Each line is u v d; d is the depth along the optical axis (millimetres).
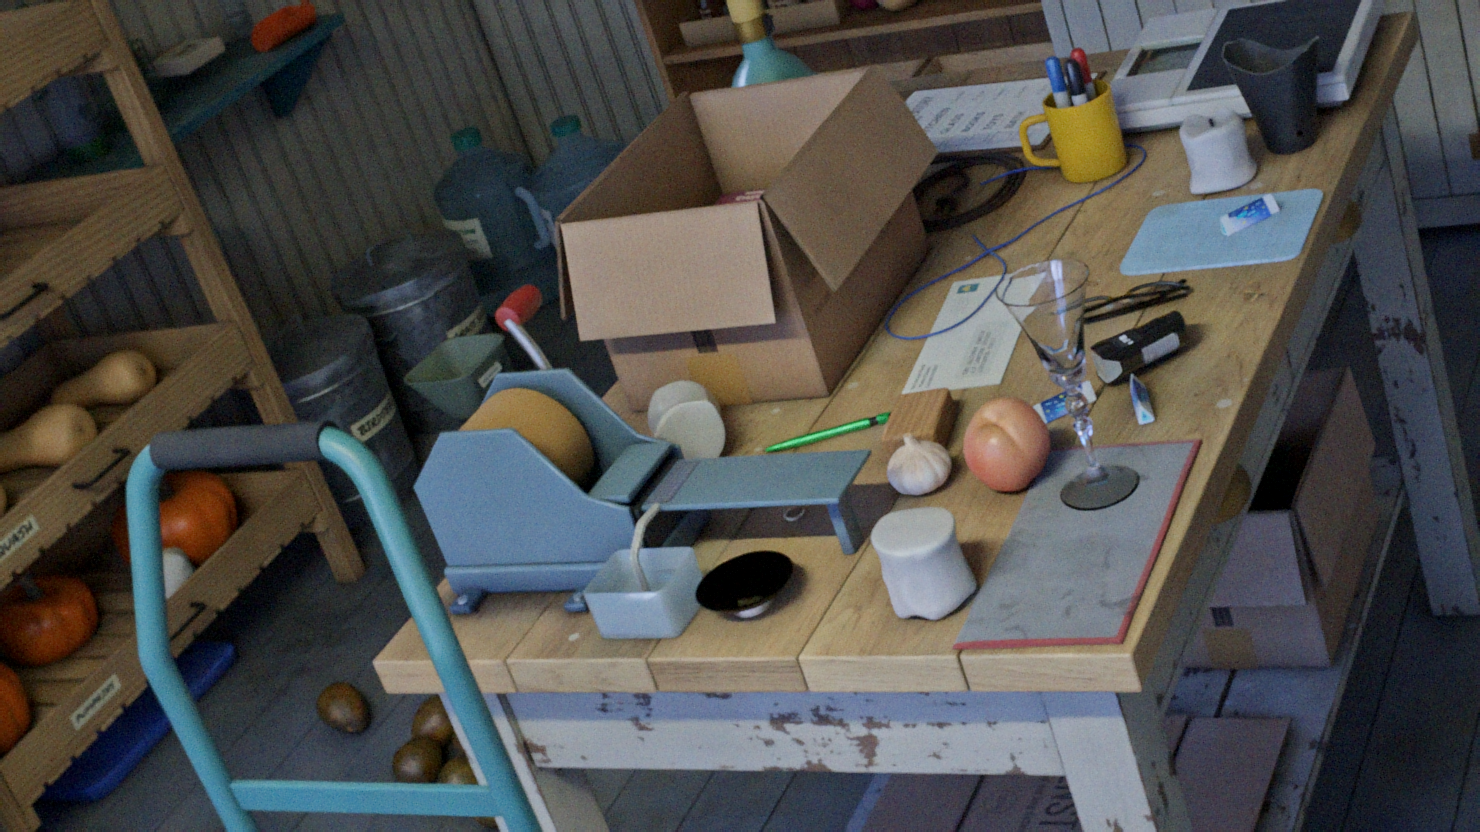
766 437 2269
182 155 4454
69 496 3515
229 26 4599
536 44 5337
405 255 4508
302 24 4457
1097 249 2443
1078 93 2570
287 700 3793
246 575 3850
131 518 1822
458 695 1739
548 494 2052
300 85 4632
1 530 3392
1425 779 2821
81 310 4190
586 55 5301
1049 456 2070
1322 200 2393
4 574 3391
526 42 5343
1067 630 1813
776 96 2529
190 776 3663
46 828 3646
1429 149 4007
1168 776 1935
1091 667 1787
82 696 3509
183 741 1892
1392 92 2671
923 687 1861
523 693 2112
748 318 2239
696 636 1971
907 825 2641
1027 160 2722
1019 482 2011
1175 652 1985
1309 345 2441
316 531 4041
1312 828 2800
